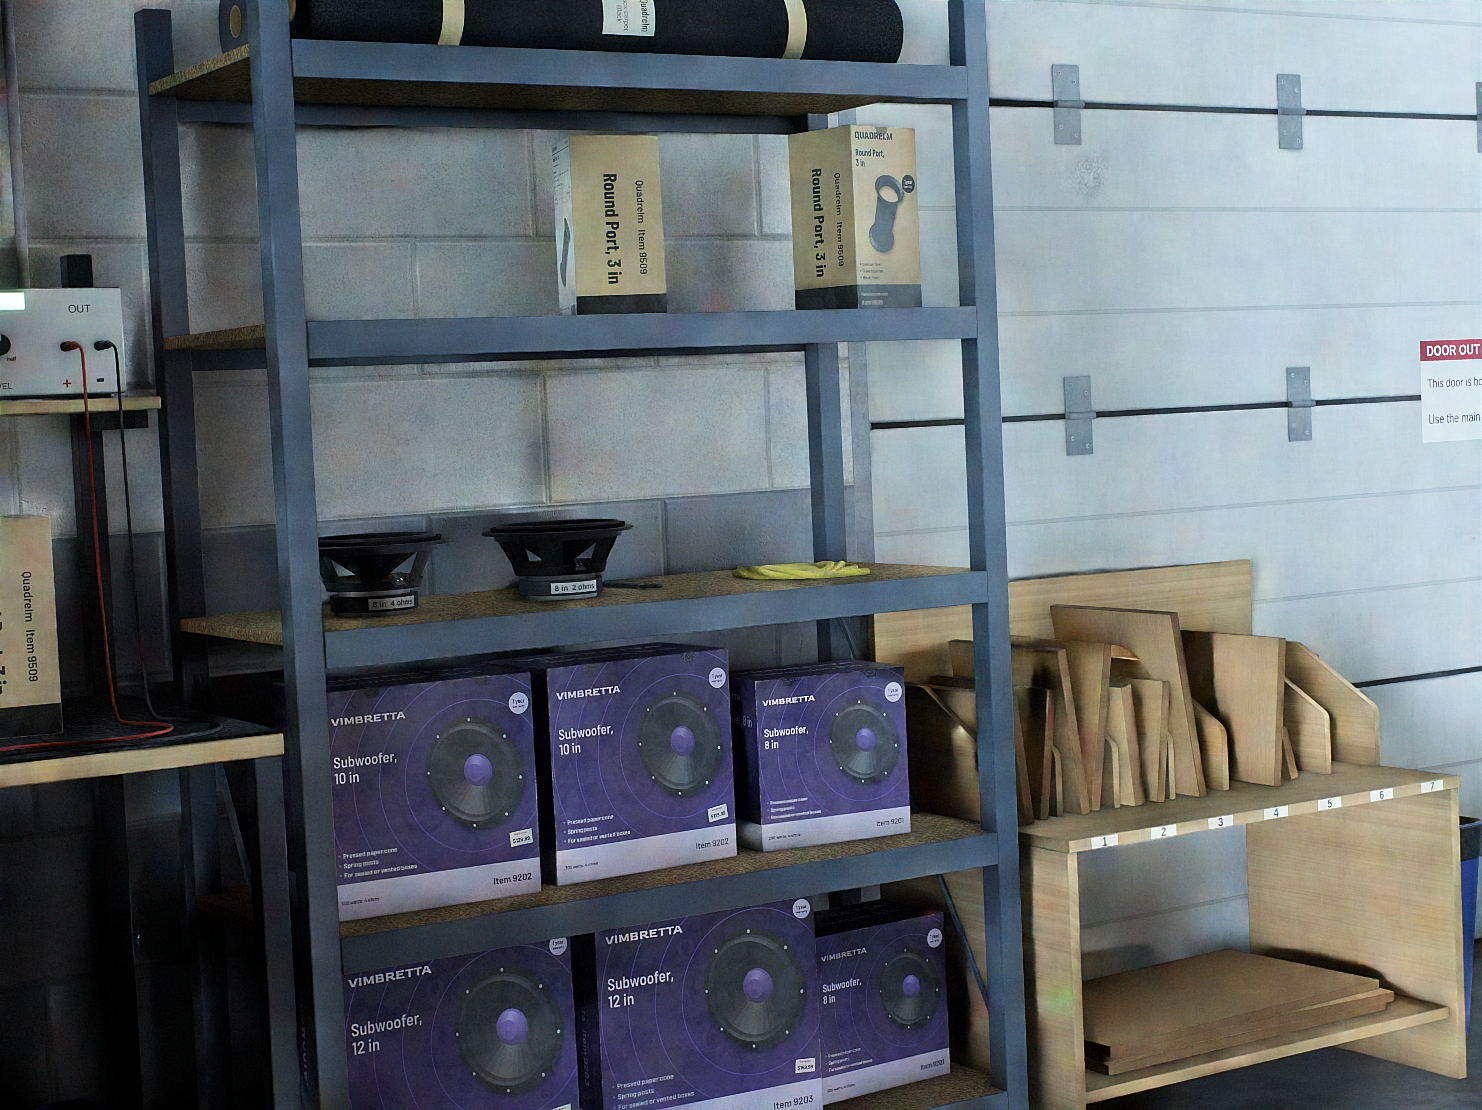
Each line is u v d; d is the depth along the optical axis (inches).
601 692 134.18
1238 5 183.53
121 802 136.19
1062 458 175.92
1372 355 191.69
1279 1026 156.85
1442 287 195.51
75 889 136.78
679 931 136.03
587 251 138.26
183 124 138.86
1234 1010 155.91
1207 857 184.10
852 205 139.00
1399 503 193.64
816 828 141.69
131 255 137.50
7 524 116.79
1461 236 196.49
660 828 136.55
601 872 134.43
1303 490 188.24
